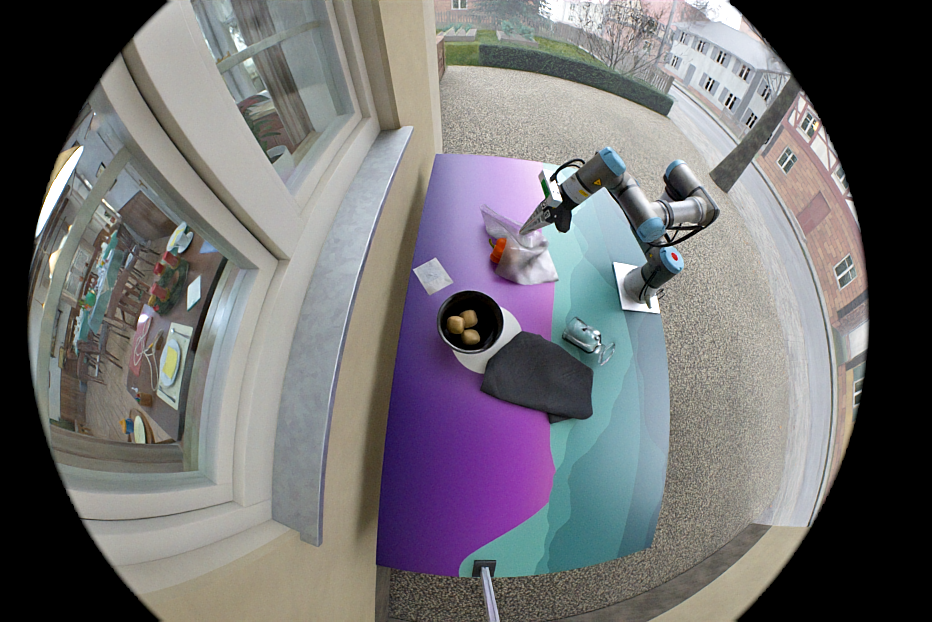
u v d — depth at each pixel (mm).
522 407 612
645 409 581
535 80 2997
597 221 828
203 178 196
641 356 640
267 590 155
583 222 825
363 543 596
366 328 649
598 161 375
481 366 656
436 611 802
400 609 805
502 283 740
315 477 341
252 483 281
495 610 263
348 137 549
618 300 709
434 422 608
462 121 2303
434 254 784
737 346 1282
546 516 499
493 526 499
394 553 471
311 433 370
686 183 363
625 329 674
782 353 1151
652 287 620
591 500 502
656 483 489
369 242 512
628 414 582
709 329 1364
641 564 783
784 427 819
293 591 209
